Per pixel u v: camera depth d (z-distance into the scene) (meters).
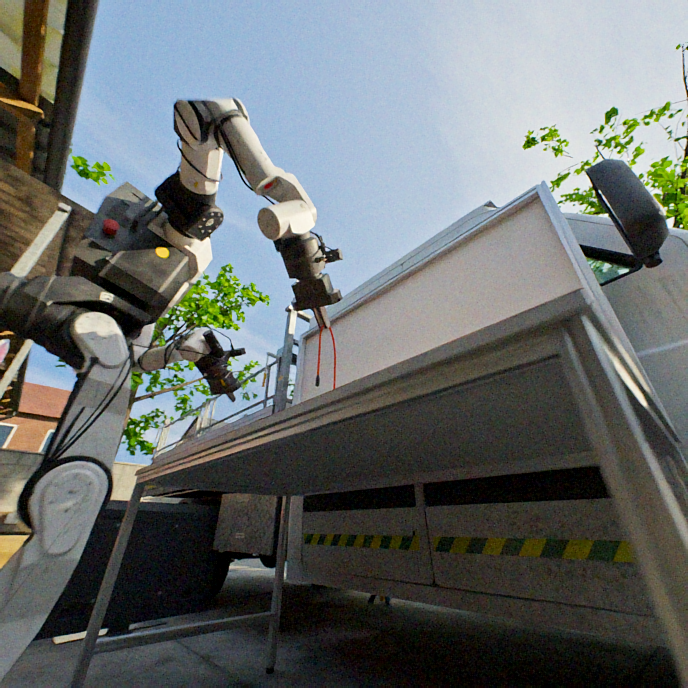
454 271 1.574
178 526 2.418
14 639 0.520
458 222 1.841
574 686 1.370
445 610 2.673
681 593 0.229
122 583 2.066
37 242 1.510
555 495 1.015
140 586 2.133
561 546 0.975
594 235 1.234
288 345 2.697
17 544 4.869
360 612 2.574
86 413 0.691
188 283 0.956
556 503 1.015
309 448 0.910
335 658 1.640
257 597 3.097
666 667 1.578
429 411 0.620
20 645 0.522
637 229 0.915
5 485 5.841
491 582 1.080
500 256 1.409
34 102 1.732
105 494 0.637
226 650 1.730
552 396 0.545
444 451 0.925
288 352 2.669
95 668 1.489
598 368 0.308
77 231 1.812
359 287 2.344
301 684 1.358
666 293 1.002
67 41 1.465
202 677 1.411
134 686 1.324
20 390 5.238
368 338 1.873
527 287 1.263
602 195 1.085
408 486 1.406
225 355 1.157
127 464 7.181
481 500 1.170
